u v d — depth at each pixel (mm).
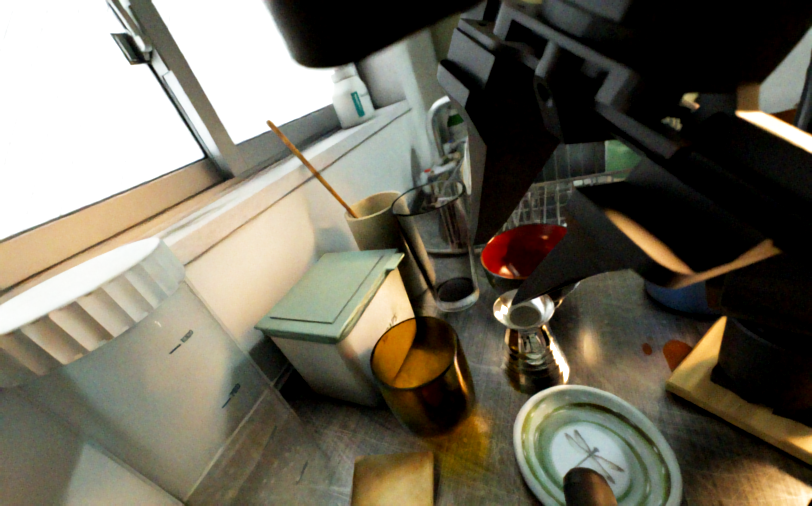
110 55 358
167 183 391
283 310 317
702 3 59
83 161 332
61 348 138
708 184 71
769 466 196
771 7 57
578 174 928
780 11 58
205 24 427
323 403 352
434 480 250
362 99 584
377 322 315
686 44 63
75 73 332
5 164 287
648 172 77
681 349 271
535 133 133
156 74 394
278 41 537
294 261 405
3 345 129
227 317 322
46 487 209
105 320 145
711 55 63
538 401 253
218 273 317
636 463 210
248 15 488
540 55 100
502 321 272
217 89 435
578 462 222
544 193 580
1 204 283
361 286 310
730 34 60
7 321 139
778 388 197
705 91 65
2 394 196
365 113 590
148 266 164
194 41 413
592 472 155
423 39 856
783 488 185
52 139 314
